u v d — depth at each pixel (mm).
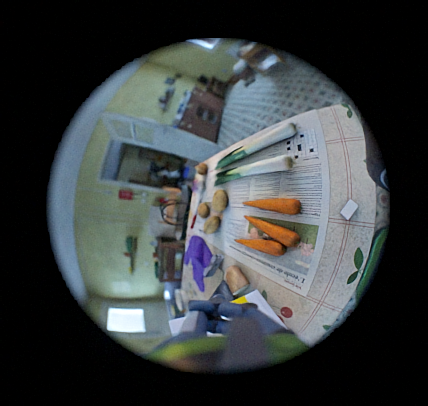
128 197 1654
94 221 1350
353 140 97
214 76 1980
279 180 232
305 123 175
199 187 527
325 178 149
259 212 270
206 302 90
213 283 377
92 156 1216
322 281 124
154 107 1681
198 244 491
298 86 710
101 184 1392
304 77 602
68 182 863
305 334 99
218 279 356
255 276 245
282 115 951
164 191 2052
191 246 598
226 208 385
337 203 130
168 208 1018
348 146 108
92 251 1302
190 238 624
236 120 1707
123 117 899
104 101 957
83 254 1178
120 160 3203
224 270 345
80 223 1164
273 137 221
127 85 1192
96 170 1306
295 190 199
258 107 1271
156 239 2004
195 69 1733
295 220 192
